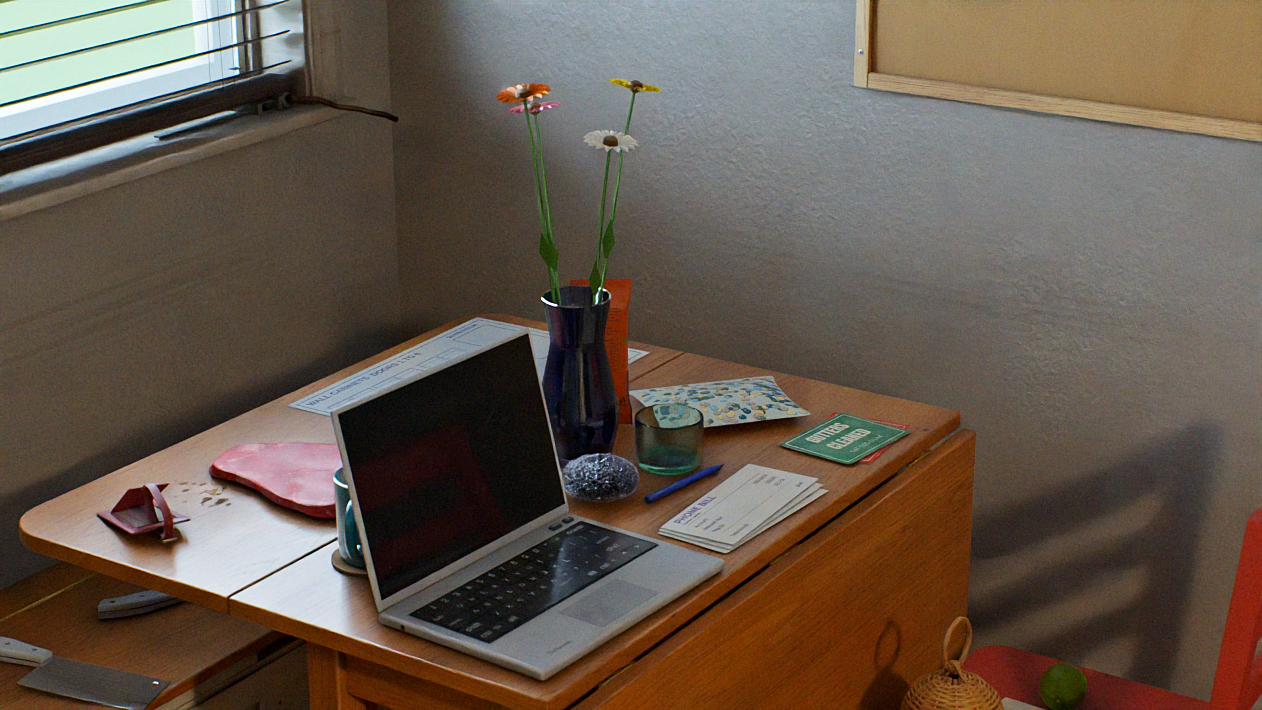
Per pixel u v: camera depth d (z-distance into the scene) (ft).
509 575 7.846
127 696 9.094
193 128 10.722
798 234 10.587
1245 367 9.524
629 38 10.802
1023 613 10.497
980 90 9.762
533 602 7.644
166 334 10.672
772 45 10.367
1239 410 9.596
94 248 10.175
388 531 7.623
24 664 9.365
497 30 11.234
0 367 9.834
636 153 10.975
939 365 10.363
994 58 9.710
